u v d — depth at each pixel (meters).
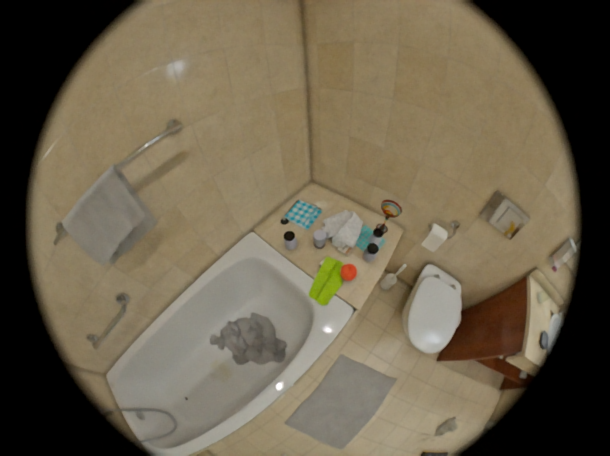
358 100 0.640
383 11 0.243
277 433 0.548
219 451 0.339
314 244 0.908
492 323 0.467
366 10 0.272
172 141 0.431
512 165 0.289
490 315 0.525
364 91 0.588
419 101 0.461
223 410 0.577
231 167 0.695
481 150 0.382
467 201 0.548
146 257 0.516
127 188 0.316
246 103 0.572
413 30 0.249
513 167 0.288
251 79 0.515
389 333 1.002
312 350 0.580
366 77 0.532
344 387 0.784
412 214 0.842
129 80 0.190
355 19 0.332
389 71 0.450
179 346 0.759
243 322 1.002
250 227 0.997
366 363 0.884
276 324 1.021
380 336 1.000
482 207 0.495
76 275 0.218
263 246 0.931
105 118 0.193
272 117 0.713
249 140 0.692
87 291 0.266
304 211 1.069
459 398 0.443
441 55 0.261
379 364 0.862
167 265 0.624
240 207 0.858
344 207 1.082
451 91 0.338
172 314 0.669
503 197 0.376
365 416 0.600
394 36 0.316
